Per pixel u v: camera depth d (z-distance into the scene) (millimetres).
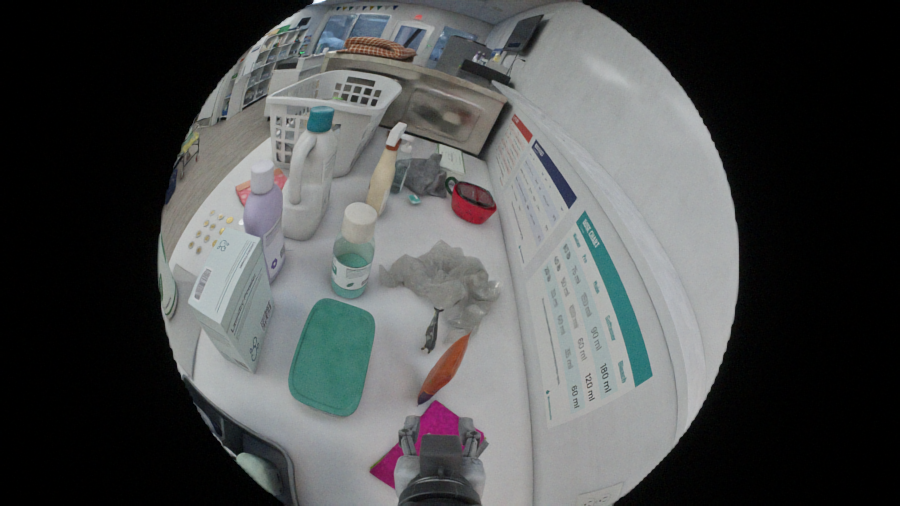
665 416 206
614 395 336
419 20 4229
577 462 330
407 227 795
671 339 260
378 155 1026
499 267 830
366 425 401
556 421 441
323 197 619
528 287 715
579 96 972
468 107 1193
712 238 325
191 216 1423
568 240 595
